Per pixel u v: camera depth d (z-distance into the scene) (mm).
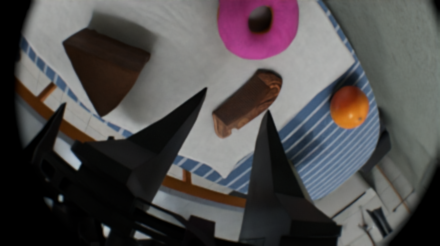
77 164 261
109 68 174
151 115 285
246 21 214
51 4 171
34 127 209
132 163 59
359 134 411
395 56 354
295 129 351
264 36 229
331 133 380
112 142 66
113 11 208
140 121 286
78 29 204
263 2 209
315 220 57
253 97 293
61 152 243
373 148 468
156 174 85
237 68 276
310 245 54
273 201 74
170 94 276
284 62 285
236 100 292
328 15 263
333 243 54
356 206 1295
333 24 270
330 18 265
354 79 327
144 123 288
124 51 205
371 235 983
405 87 395
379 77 544
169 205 343
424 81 278
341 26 537
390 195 1097
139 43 234
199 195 372
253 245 67
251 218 90
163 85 268
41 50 194
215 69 271
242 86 290
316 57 290
